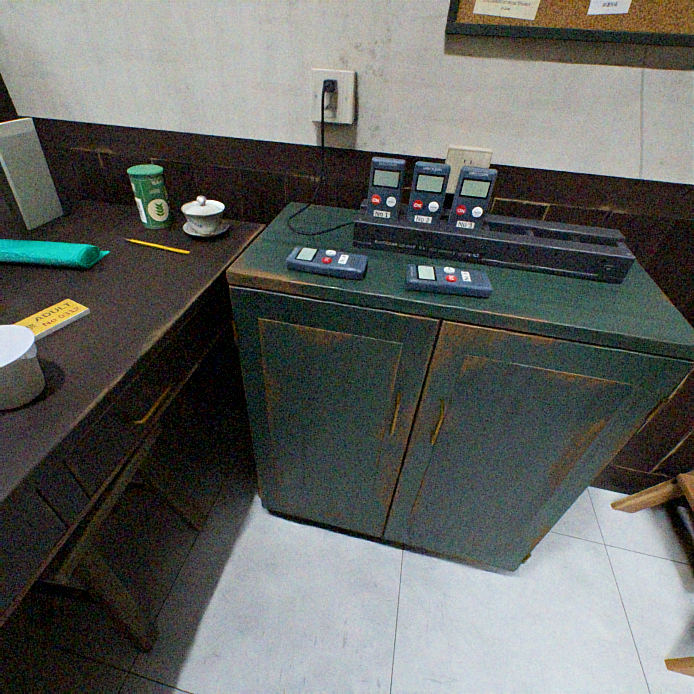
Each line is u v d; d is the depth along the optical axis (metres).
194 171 0.946
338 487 0.962
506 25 0.642
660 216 0.774
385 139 0.803
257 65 0.774
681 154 0.705
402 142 0.799
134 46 0.805
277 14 0.716
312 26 0.715
